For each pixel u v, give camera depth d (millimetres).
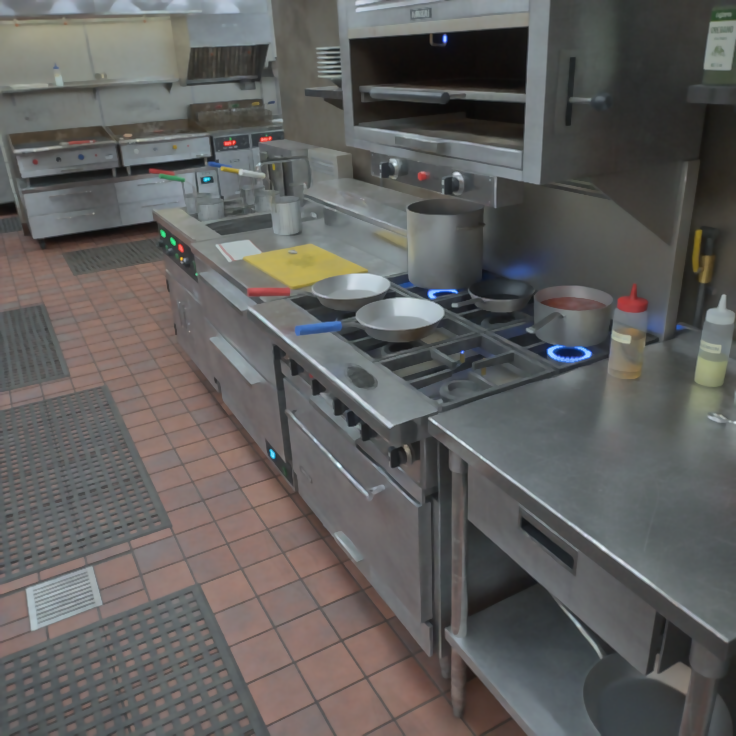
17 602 2335
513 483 1270
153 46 7222
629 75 1465
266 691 1964
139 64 7217
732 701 1527
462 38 2182
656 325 1841
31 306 5139
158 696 1960
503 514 1363
